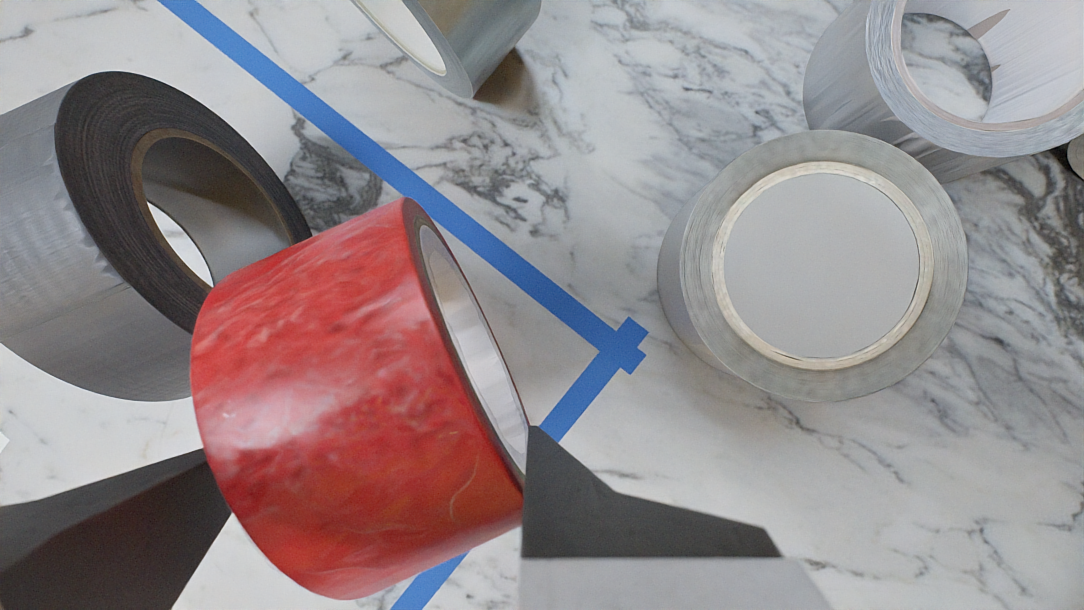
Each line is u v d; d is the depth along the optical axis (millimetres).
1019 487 220
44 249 129
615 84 238
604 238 238
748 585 54
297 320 101
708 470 233
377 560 107
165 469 94
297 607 252
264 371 98
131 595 81
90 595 74
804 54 229
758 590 54
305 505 96
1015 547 221
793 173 182
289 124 253
